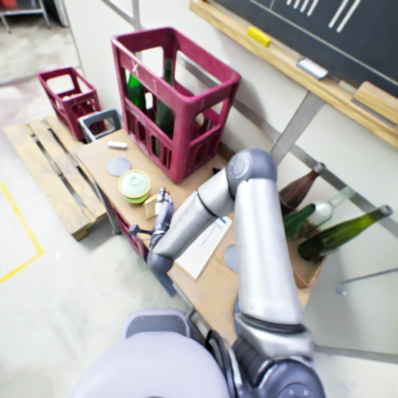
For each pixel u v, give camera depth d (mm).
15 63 2244
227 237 741
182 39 737
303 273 722
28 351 1061
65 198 1389
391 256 642
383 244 641
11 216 1395
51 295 1207
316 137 625
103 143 854
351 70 476
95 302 1234
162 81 539
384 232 621
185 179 843
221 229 749
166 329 1025
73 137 1681
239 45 654
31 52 2408
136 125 798
